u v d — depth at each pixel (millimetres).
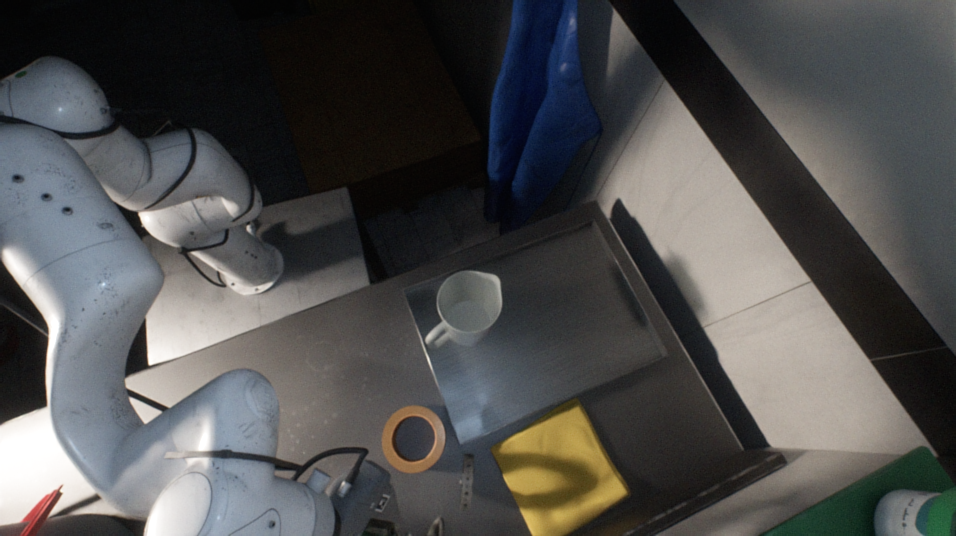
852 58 475
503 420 816
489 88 1569
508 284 910
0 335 1738
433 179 1842
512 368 850
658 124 801
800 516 346
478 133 1736
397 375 844
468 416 817
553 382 842
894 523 324
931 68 416
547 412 827
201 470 316
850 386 624
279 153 2067
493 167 1224
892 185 483
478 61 1574
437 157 1715
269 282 945
